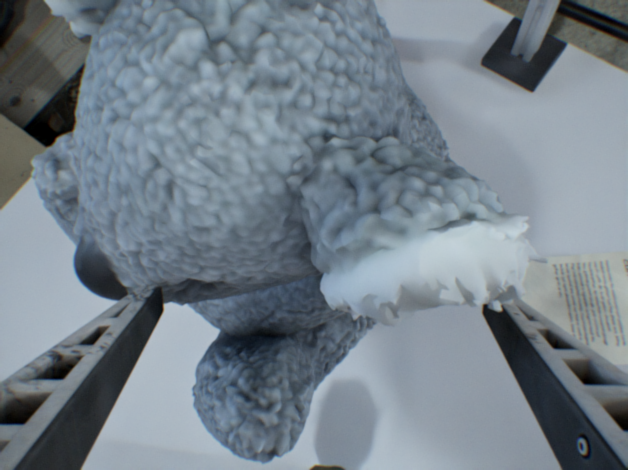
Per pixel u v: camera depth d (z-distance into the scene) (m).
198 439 0.466
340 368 0.470
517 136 0.514
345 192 0.103
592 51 1.429
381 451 0.446
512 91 0.529
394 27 0.567
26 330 0.514
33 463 0.076
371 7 0.129
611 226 0.479
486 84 0.534
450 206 0.097
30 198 0.557
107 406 0.102
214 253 0.122
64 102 1.580
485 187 0.104
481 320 0.468
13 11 1.036
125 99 0.108
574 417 0.087
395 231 0.098
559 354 0.102
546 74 0.525
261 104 0.104
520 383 0.110
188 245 0.121
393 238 0.098
